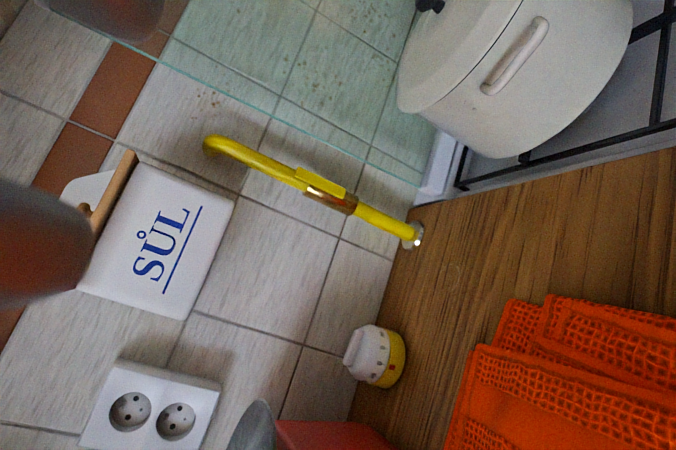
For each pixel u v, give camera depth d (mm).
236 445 384
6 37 399
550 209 336
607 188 295
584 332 253
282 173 449
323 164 529
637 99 337
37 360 380
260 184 490
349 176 543
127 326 414
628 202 276
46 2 69
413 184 503
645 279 246
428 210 521
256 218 483
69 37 422
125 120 437
